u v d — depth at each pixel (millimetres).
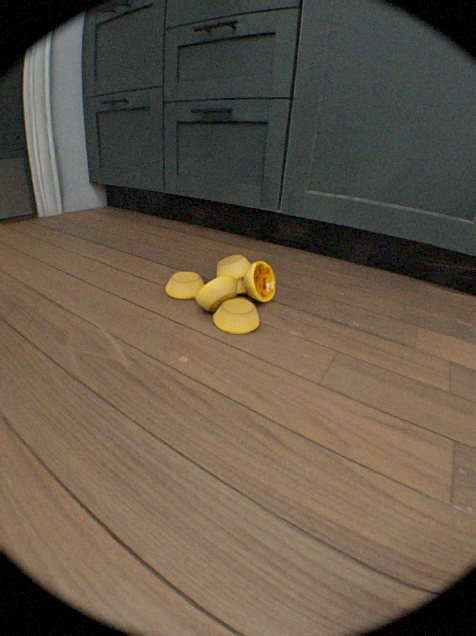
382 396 345
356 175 645
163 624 148
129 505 215
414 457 271
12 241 759
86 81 944
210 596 167
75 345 385
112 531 197
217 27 625
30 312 448
